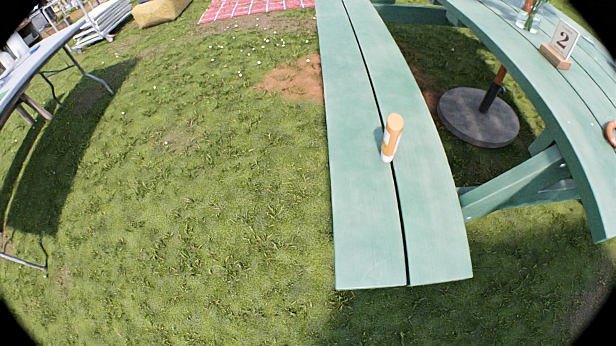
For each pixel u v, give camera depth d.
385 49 0.956
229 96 1.560
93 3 4.968
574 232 0.913
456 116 1.262
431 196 0.628
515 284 0.840
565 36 0.385
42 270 1.052
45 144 1.609
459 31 1.796
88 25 2.188
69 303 0.951
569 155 0.350
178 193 1.240
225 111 1.493
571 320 0.687
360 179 0.671
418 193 0.636
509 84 1.425
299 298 0.950
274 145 1.330
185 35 2.146
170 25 2.354
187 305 0.956
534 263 0.885
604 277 0.744
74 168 1.416
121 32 2.594
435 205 0.615
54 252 1.112
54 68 2.485
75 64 1.416
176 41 2.101
